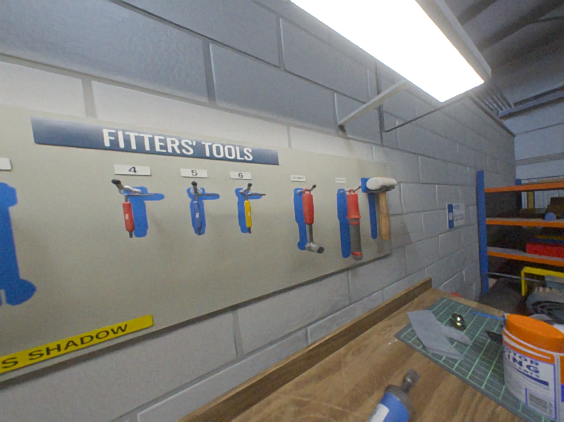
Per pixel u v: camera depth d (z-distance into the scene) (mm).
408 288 743
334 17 220
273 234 413
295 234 446
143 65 301
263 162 400
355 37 248
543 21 3844
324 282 510
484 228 1261
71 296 248
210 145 342
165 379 312
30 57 238
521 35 4368
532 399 340
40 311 233
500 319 594
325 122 520
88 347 256
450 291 1008
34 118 231
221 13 369
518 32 4305
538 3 3709
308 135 486
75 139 250
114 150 272
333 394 391
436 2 216
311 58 494
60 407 249
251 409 370
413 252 789
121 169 275
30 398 235
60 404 249
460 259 1103
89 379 264
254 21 407
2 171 219
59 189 243
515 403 354
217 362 357
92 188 260
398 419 318
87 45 266
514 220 1150
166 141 305
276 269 416
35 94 240
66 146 247
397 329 579
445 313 643
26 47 236
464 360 452
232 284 363
